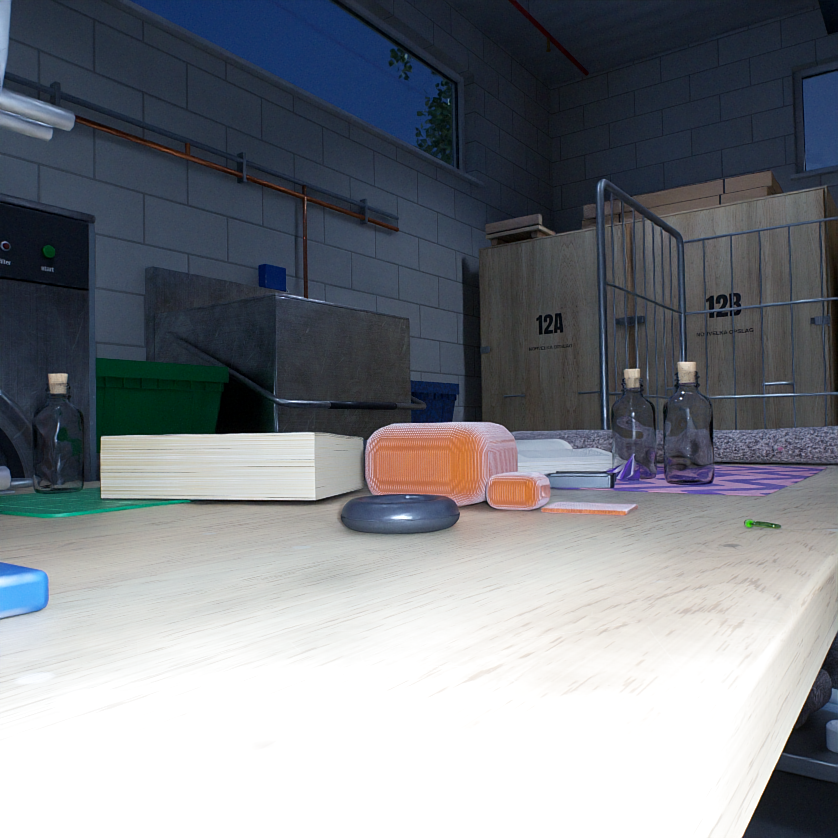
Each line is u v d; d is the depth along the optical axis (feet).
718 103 18.090
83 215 6.057
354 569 0.876
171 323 9.543
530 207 19.521
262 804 0.327
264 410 8.496
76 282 5.986
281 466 1.659
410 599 0.717
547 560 0.911
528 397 15.465
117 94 9.633
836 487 1.818
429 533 1.164
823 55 16.727
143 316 9.877
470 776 0.350
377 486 1.579
